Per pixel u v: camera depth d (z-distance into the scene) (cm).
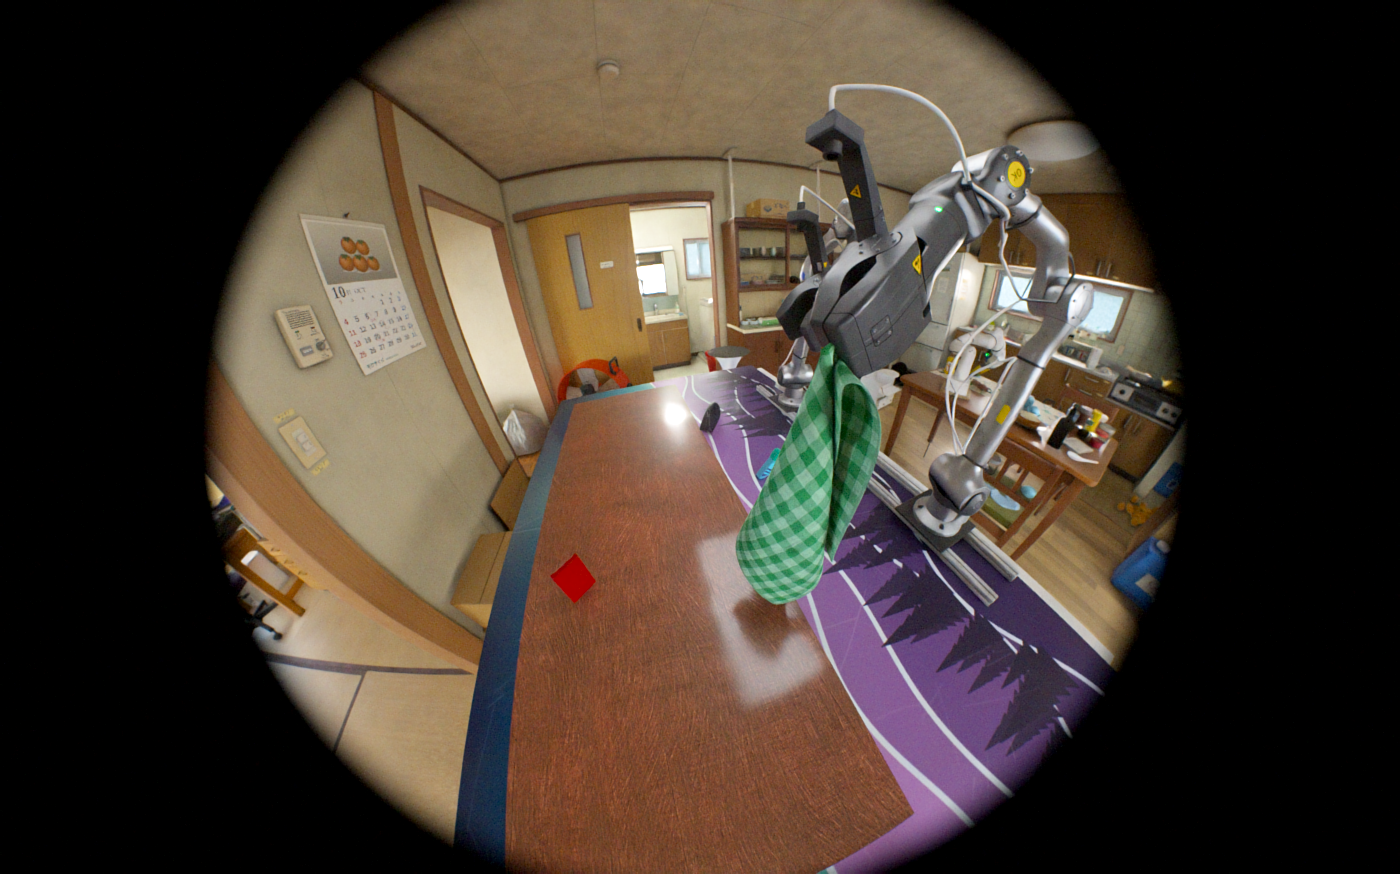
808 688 27.1
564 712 25.6
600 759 20.9
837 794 15.6
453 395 101.2
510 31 40.0
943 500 40.0
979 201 16.5
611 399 115.7
